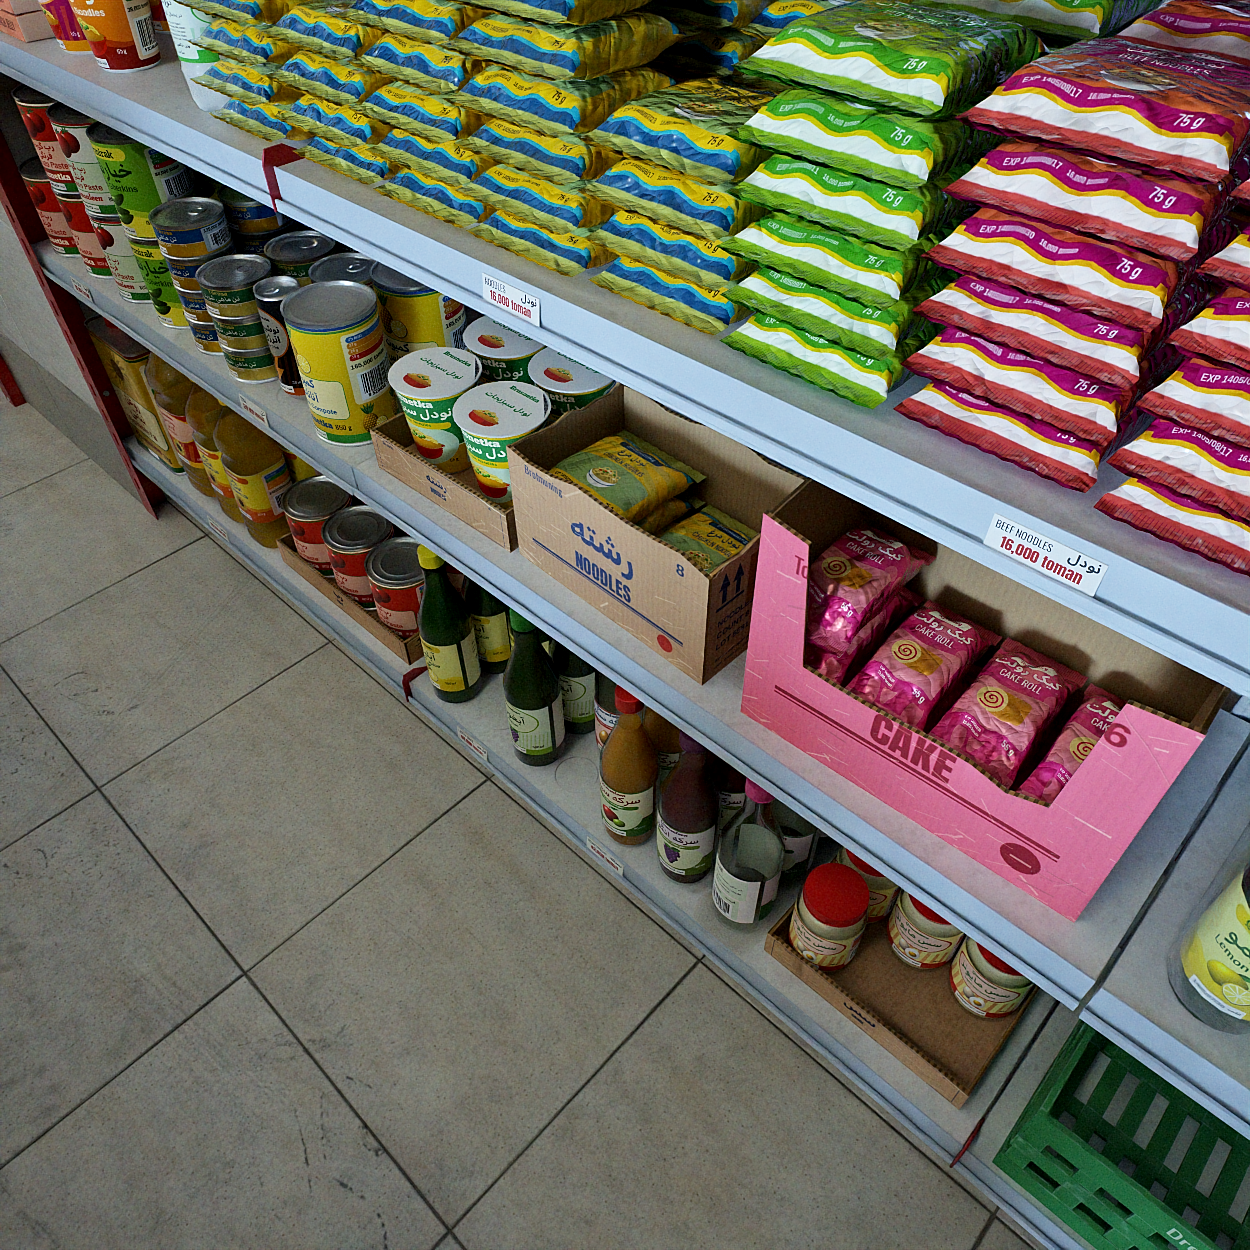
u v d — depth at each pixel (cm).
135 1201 101.1
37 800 136.9
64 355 164.5
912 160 44.2
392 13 64.0
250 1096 108.3
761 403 56.4
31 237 146.2
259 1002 115.9
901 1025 96.3
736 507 88.6
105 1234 99.0
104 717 147.4
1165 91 38.6
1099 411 45.3
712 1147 104.0
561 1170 102.6
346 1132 105.6
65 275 141.6
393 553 130.6
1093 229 40.1
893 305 51.2
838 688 69.3
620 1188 101.3
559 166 60.8
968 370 48.7
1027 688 68.1
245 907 124.7
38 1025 114.2
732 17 63.0
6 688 151.9
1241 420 40.2
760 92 57.6
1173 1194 85.7
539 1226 98.9
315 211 80.8
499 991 116.4
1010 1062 94.4
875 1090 95.7
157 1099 108.2
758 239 52.6
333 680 152.1
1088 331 44.3
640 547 77.2
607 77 59.9
